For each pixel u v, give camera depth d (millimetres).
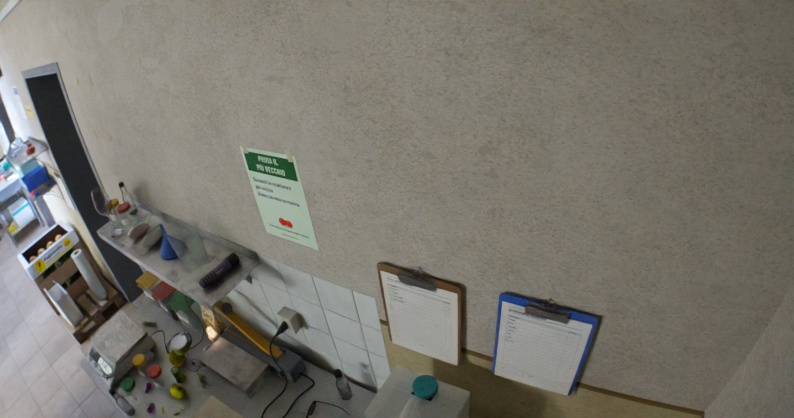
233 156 1158
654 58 532
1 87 2683
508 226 835
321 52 816
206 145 1200
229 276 1354
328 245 1160
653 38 517
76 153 2558
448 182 847
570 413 1078
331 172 994
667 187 626
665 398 872
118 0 1051
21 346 2742
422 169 861
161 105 1219
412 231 972
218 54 961
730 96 495
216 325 1744
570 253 796
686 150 577
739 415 619
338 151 945
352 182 978
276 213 1200
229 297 1763
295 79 888
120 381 1559
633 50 542
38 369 2550
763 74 448
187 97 1122
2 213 4215
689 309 718
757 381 596
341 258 1164
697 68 503
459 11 642
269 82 930
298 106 928
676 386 835
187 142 1249
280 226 1226
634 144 620
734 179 552
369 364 1449
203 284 1291
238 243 1427
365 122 864
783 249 550
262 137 1048
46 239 3030
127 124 1423
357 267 1151
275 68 898
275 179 1114
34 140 2583
